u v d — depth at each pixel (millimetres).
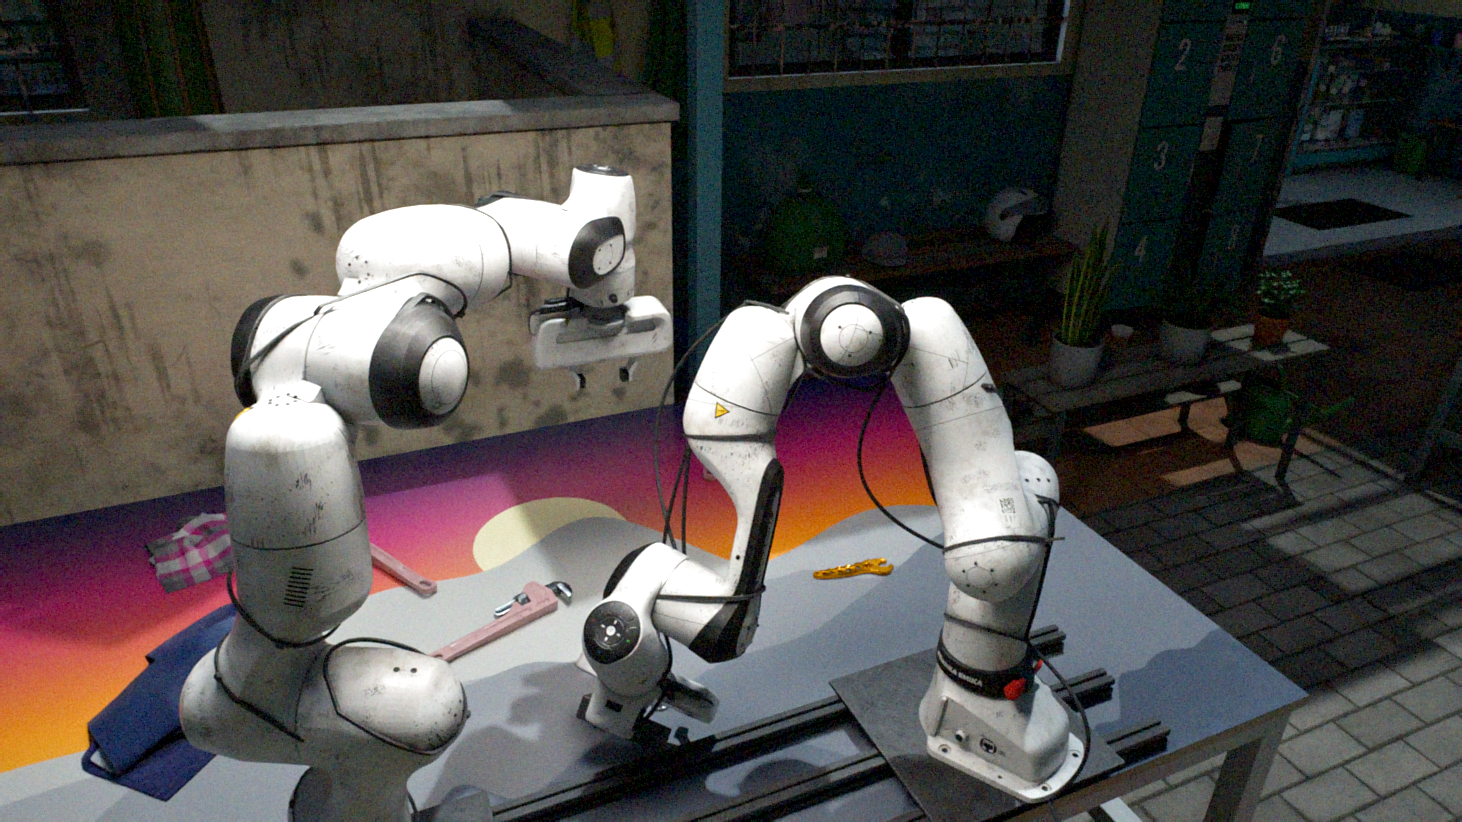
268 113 1844
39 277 1705
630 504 1906
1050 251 4217
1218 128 4274
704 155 2149
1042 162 4537
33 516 1870
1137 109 4087
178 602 1615
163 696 1353
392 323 834
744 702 1445
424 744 880
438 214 941
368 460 2030
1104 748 1335
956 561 1133
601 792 1265
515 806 1237
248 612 837
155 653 1448
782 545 1798
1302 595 2852
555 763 1335
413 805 1028
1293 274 5376
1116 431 3718
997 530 1118
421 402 833
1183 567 2960
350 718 857
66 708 1403
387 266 878
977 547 1116
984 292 4733
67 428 1828
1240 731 1441
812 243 3793
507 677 1479
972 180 4417
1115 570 1754
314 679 882
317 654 905
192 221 1766
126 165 1687
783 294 4263
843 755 1360
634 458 2062
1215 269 4605
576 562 1737
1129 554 3013
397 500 1900
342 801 905
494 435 2198
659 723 1291
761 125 3878
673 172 3811
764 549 1162
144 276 1772
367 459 2033
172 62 2174
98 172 1675
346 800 903
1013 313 4765
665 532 1280
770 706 1439
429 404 842
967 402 1133
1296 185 7127
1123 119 4165
